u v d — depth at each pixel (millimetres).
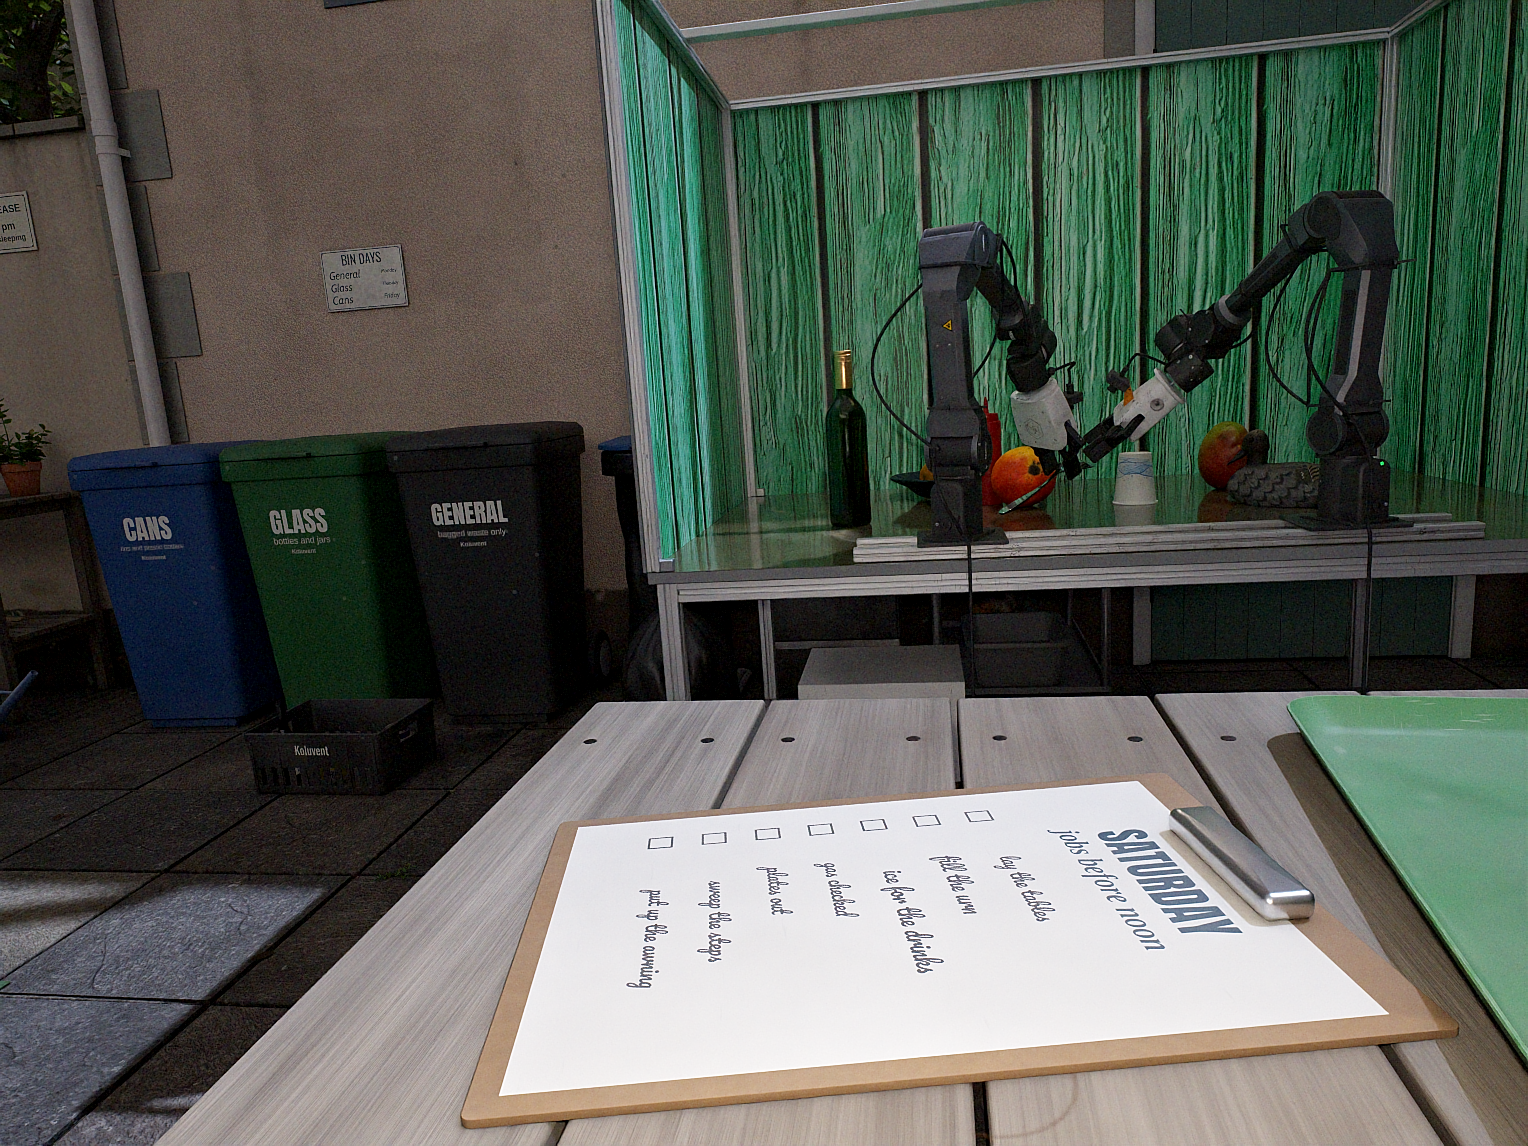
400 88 3387
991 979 386
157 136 3545
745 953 414
